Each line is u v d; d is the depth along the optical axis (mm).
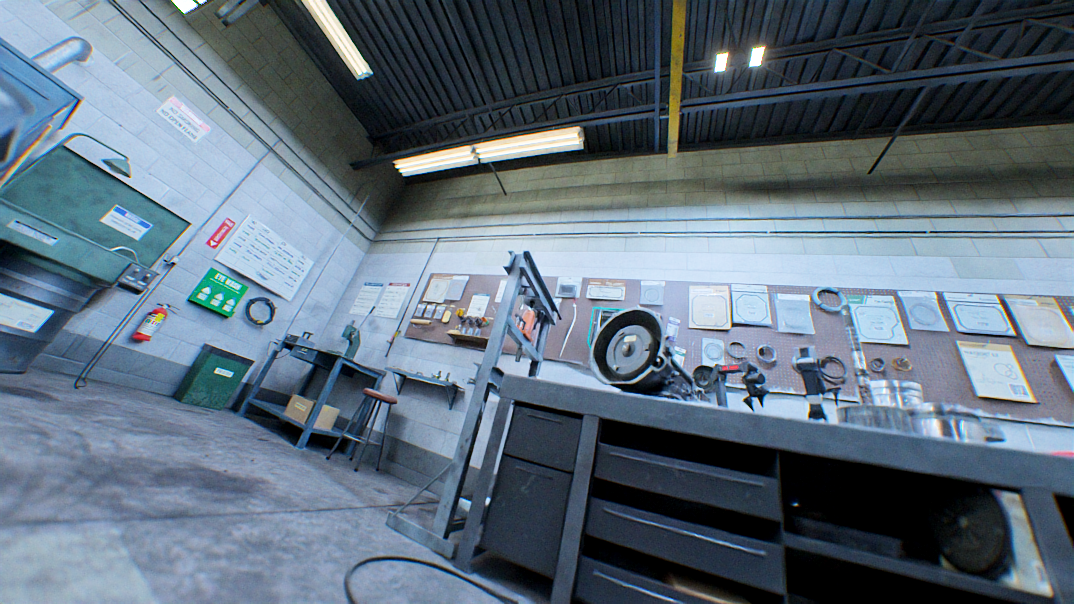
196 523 915
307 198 3743
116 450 1193
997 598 812
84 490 849
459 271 3708
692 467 1171
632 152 3715
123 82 2218
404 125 4203
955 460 873
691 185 3186
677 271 2755
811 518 1216
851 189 2544
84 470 954
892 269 2124
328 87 3853
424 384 3070
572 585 1083
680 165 3378
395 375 3252
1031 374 1540
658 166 3482
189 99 2610
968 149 2332
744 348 2206
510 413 2627
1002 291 1799
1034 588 700
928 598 1037
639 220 3162
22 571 522
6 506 662
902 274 2080
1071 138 2065
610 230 3249
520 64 3170
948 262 2001
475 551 1287
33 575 524
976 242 1991
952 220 2121
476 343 3069
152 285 2481
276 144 3324
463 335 3018
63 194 1924
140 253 2327
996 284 1830
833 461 1670
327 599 789
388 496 1990
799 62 2479
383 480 2385
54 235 1669
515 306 3134
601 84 3090
